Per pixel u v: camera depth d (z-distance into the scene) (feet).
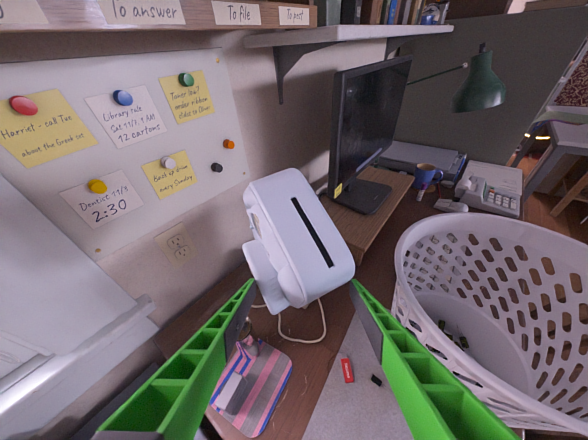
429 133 3.884
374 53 3.056
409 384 0.243
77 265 1.196
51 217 1.073
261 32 1.605
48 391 1.250
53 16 0.496
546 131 8.318
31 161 0.954
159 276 1.692
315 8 1.087
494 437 0.194
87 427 1.558
